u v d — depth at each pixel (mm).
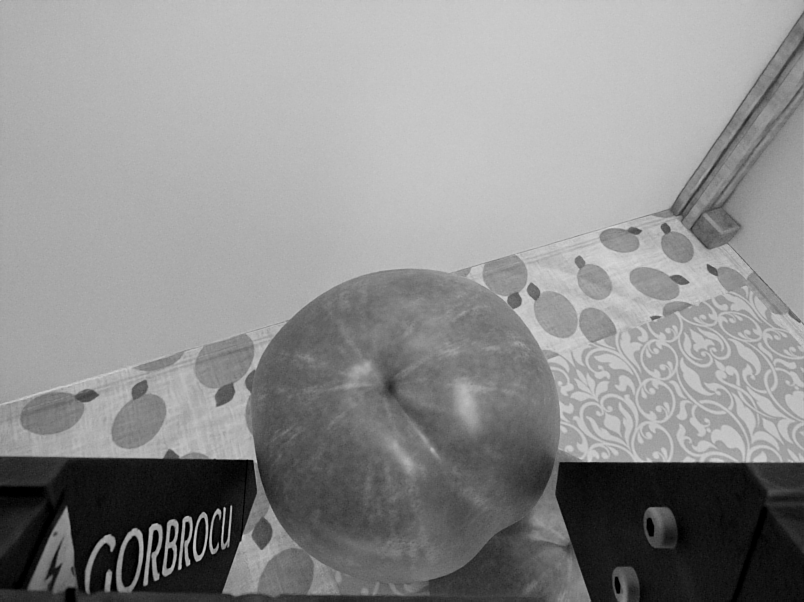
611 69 265
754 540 68
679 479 87
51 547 67
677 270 372
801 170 333
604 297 351
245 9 174
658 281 364
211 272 259
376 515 126
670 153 346
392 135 240
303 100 209
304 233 265
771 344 343
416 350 135
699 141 349
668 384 318
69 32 159
